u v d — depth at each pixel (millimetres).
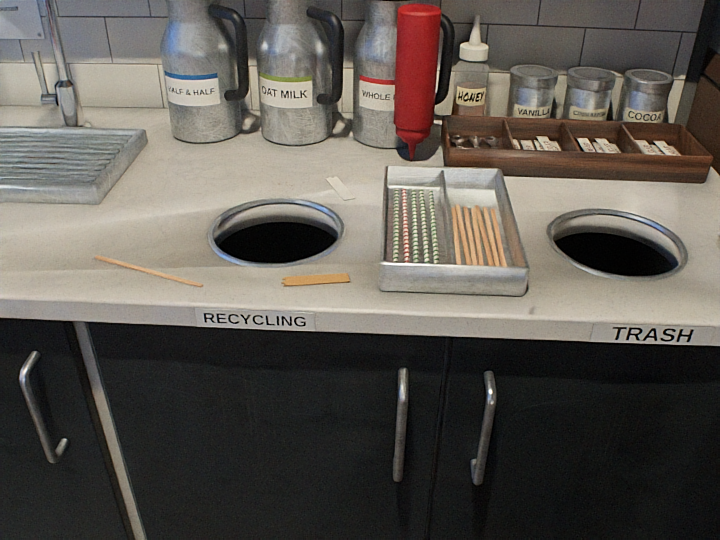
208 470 839
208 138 1001
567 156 904
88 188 833
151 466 840
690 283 714
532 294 694
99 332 724
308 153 982
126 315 684
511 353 713
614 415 756
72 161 908
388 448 801
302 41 927
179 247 761
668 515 848
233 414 782
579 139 996
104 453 839
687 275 727
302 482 842
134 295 683
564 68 1064
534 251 764
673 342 669
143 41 1071
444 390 775
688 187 908
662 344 698
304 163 953
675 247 791
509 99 1042
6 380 771
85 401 783
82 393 776
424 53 855
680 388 730
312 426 787
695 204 866
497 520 867
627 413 754
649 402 743
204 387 761
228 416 785
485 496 841
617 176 916
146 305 676
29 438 824
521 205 856
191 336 721
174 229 795
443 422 774
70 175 905
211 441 809
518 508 852
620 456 792
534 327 668
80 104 1023
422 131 918
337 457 814
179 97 969
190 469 839
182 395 770
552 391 740
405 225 788
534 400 749
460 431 780
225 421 789
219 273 719
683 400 739
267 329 711
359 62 948
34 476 864
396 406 763
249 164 948
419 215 820
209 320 681
